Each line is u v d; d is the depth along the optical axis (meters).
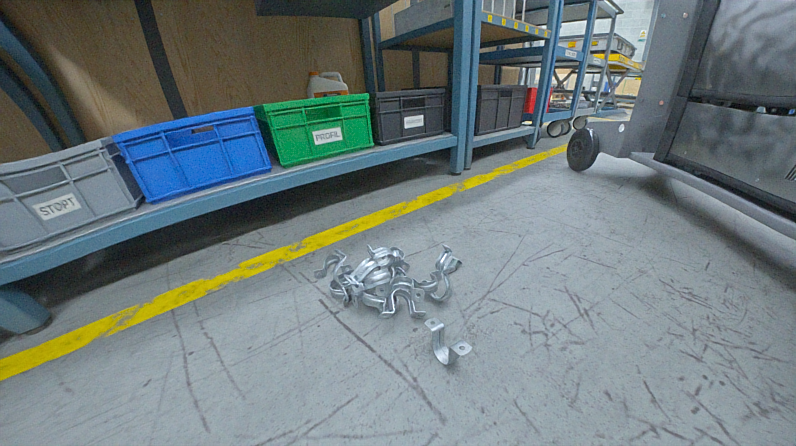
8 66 0.489
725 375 0.243
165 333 0.369
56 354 0.305
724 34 0.403
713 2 0.406
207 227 0.712
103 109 0.690
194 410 0.264
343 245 0.586
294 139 0.608
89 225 0.397
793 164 0.320
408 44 1.291
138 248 0.623
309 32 1.028
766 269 0.390
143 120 0.795
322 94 1.022
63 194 0.348
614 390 0.264
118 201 0.422
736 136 0.420
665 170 0.625
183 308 0.421
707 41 0.445
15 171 0.289
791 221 0.328
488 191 0.824
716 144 0.472
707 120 0.488
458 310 0.399
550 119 1.327
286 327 0.384
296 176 0.596
